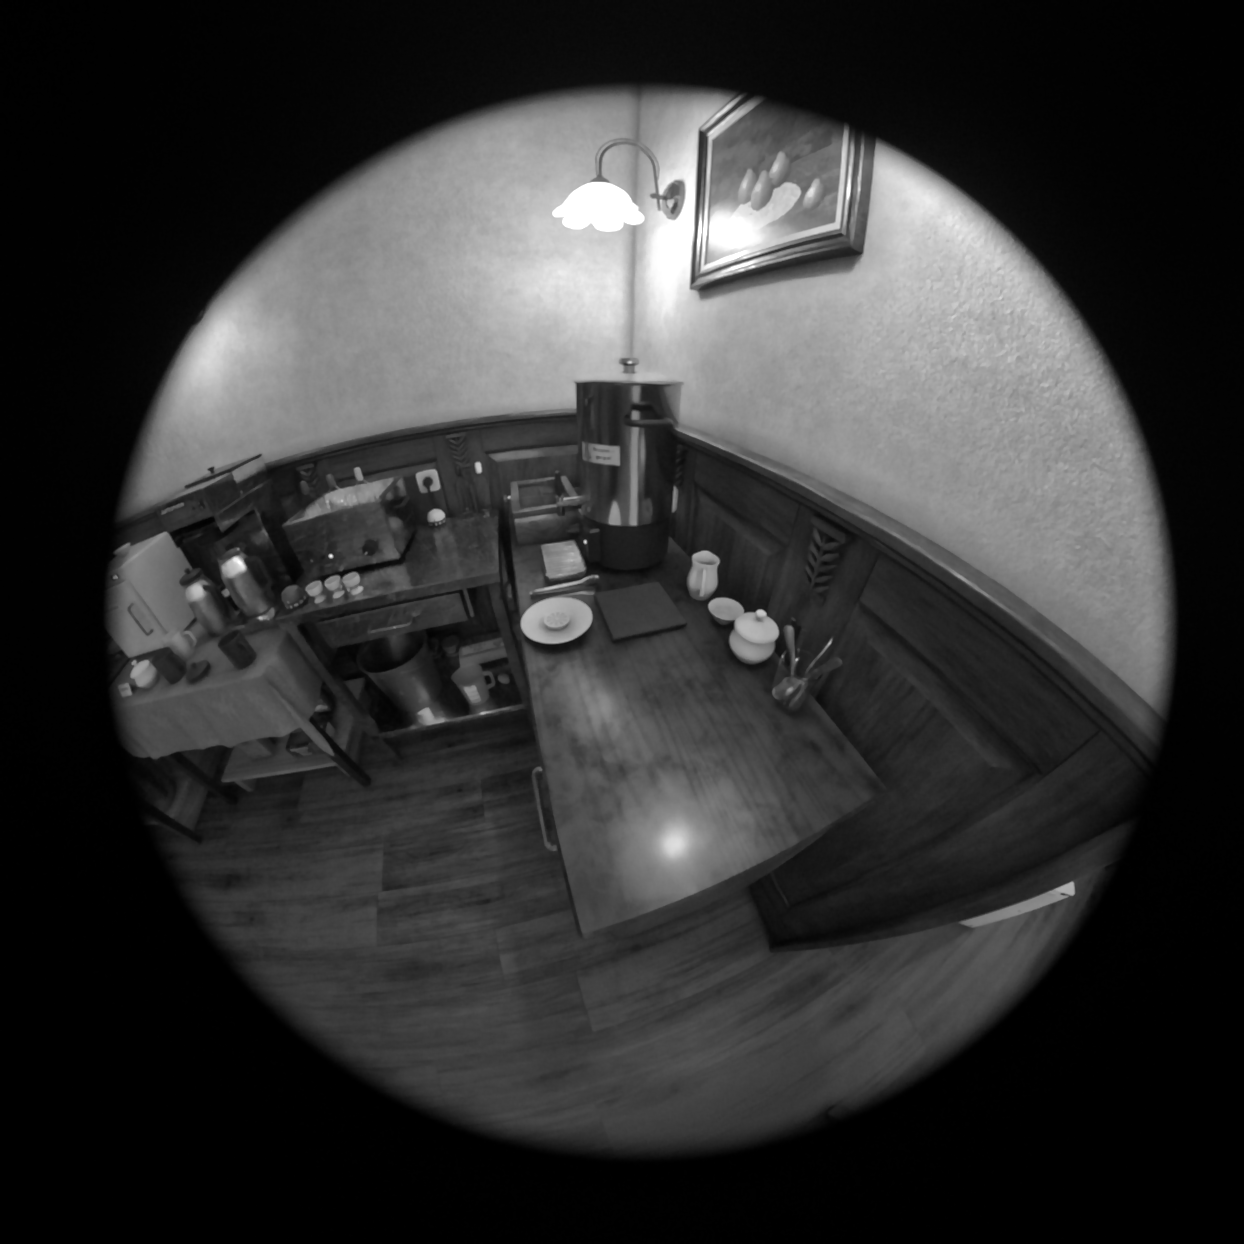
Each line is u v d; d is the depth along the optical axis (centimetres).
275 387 76.7
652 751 48.4
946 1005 60.8
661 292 84.4
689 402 87.6
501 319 95.0
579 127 58.3
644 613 71.4
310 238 53.9
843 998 70.5
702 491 88.7
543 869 105.1
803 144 27.9
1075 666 20.1
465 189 63.3
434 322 87.7
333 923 77.7
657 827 39.9
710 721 52.7
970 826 33.2
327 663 93.1
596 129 59.9
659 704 55.1
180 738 64.6
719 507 82.4
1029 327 18.8
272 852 89.6
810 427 52.6
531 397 115.8
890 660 45.0
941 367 29.6
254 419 78.7
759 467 59.6
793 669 47.1
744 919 93.5
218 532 64.3
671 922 93.4
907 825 43.5
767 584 71.0
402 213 61.4
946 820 37.3
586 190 52.3
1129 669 17.5
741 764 46.9
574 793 43.0
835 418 47.2
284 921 72.5
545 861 107.3
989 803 31.2
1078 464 19.4
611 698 55.7
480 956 80.7
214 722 67.9
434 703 130.6
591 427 64.3
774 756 47.8
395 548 95.4
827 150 25.8
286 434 87.4
